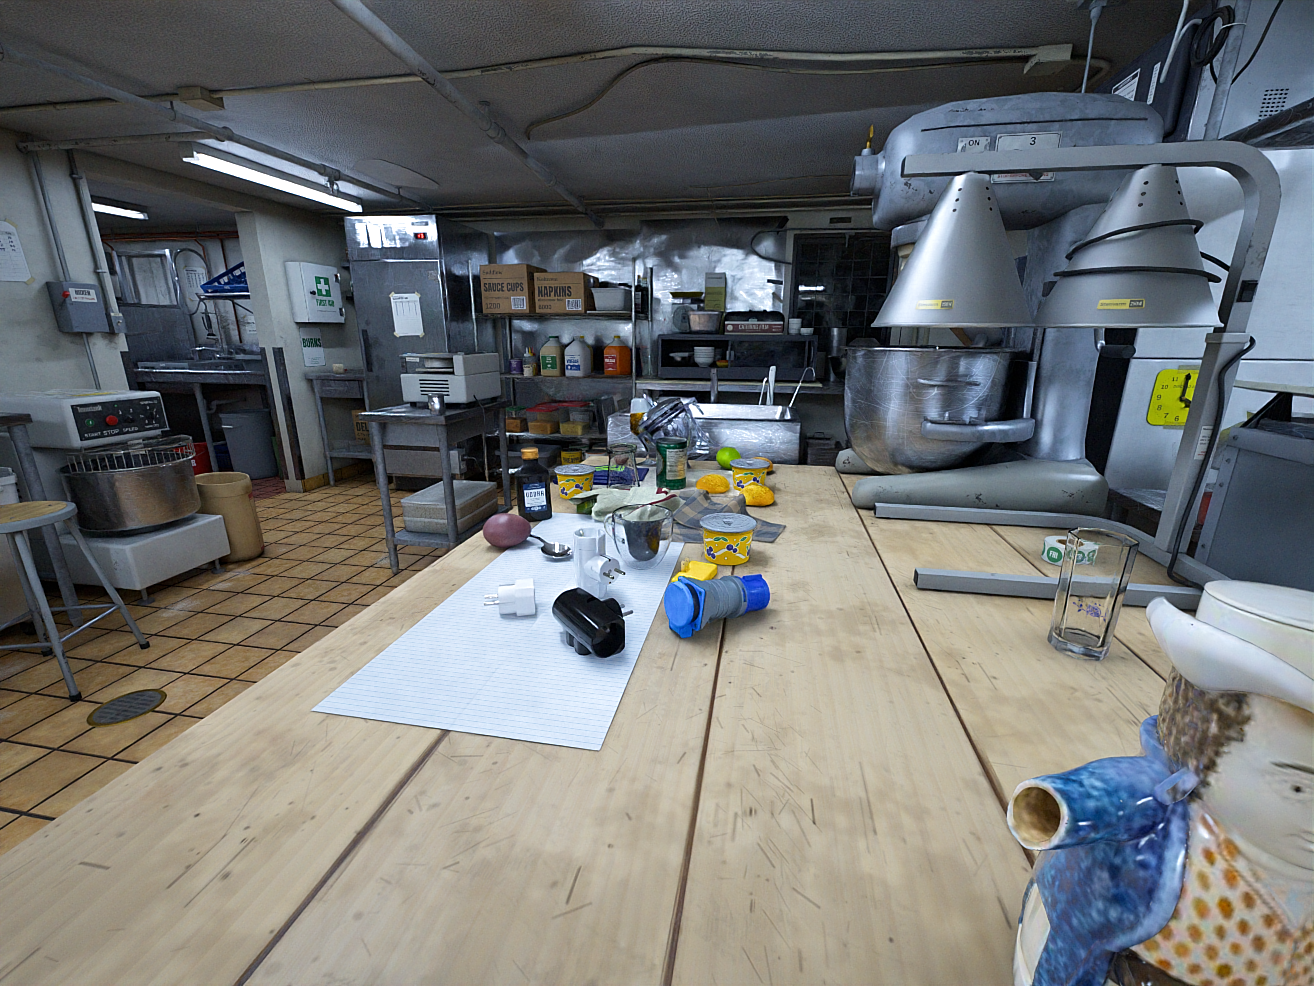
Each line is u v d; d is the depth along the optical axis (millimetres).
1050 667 614
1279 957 219
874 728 517
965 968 321
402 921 345
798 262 4123
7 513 1856
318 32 1731
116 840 398
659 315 4394
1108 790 249
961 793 444
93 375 2936
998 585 776
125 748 1689
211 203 3600
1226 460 1014
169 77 2045
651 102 2238
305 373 4334
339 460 4732
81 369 2918
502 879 372
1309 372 1331
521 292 3998
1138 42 1759
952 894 364
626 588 795
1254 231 750
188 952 327
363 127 2532
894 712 539
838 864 384
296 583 2798
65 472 2532
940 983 314
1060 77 2000
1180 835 236
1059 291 810
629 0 1555
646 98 2201
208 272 4879
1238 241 773
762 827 412
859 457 1299
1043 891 289
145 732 1753
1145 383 1398
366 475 4918
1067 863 275
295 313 4182
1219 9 1101
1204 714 229
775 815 423
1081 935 262
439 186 3543
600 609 626
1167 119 1315
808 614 727
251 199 3808
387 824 413
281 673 594
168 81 2078
